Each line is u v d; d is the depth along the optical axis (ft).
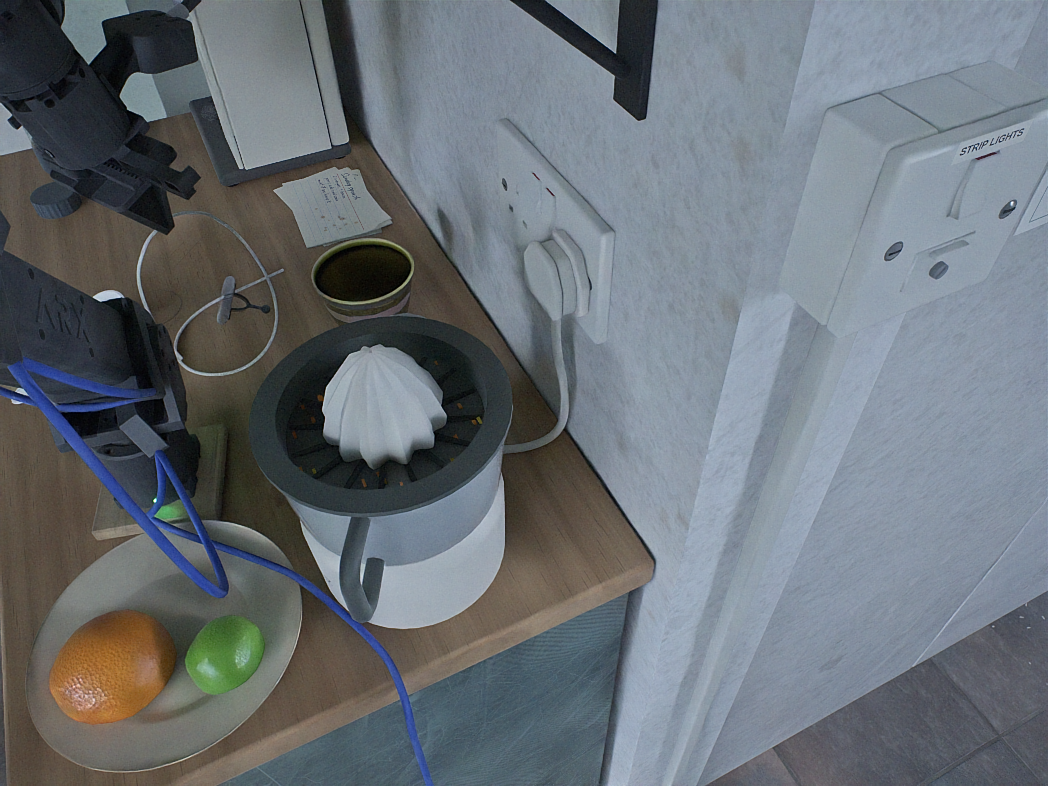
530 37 1.521
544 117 1.585
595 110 1.385
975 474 2.421
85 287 2.526
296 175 2.946
